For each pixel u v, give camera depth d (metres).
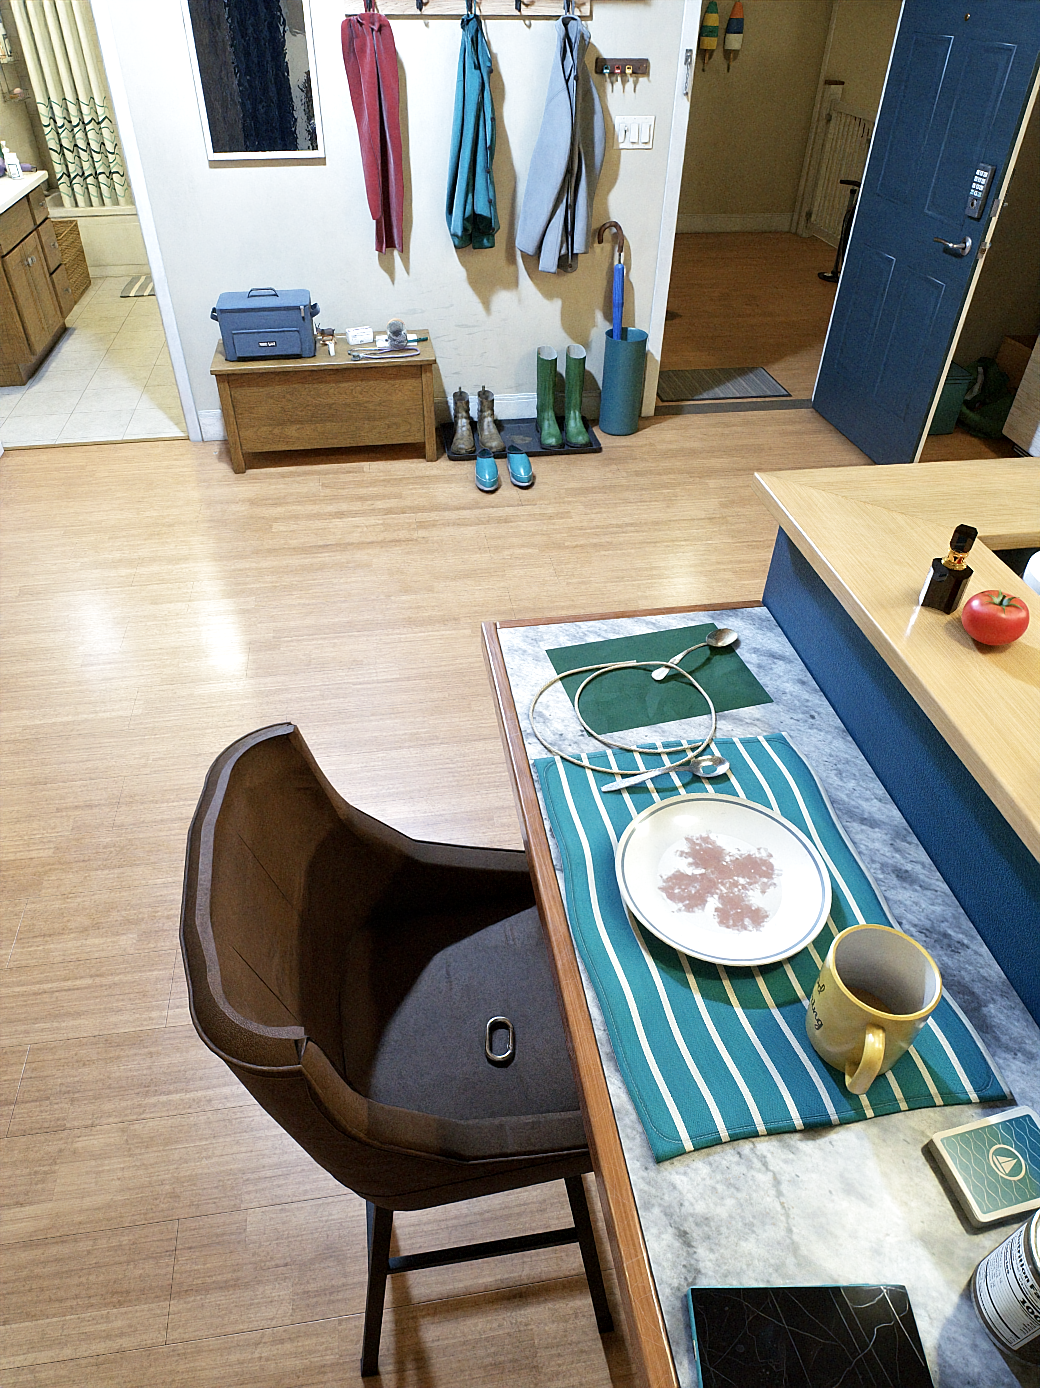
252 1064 0.687
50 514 3.452
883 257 3.630
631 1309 0.576
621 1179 0.636
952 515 1.037
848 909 0.817
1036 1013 0.734
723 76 6.442
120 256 5.923
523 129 3.389
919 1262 0.595
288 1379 1.361
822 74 6.463
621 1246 0.602
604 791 0.927
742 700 1.049
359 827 1.088
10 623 2.893
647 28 3.234
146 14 2.976
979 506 1.055
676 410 4.298
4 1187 1.569
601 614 1.181
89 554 3.227
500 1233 1.529
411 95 3.258
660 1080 0.690
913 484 1.096
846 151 6.362
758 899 0.819
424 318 3.797
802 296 5.820
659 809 0.887
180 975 1.909
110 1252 1.493
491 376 4.011
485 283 3.742
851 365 3.958
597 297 3.854
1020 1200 0.611
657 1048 0.711
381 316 3.763
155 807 2.282
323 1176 1.597
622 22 3.210
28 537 3.316
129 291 5.691
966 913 0.819
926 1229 0.611
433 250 3.624
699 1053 0.709
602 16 3.188
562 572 3.169
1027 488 1.094
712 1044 0.715
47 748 2.443
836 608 1.012
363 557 3.230
